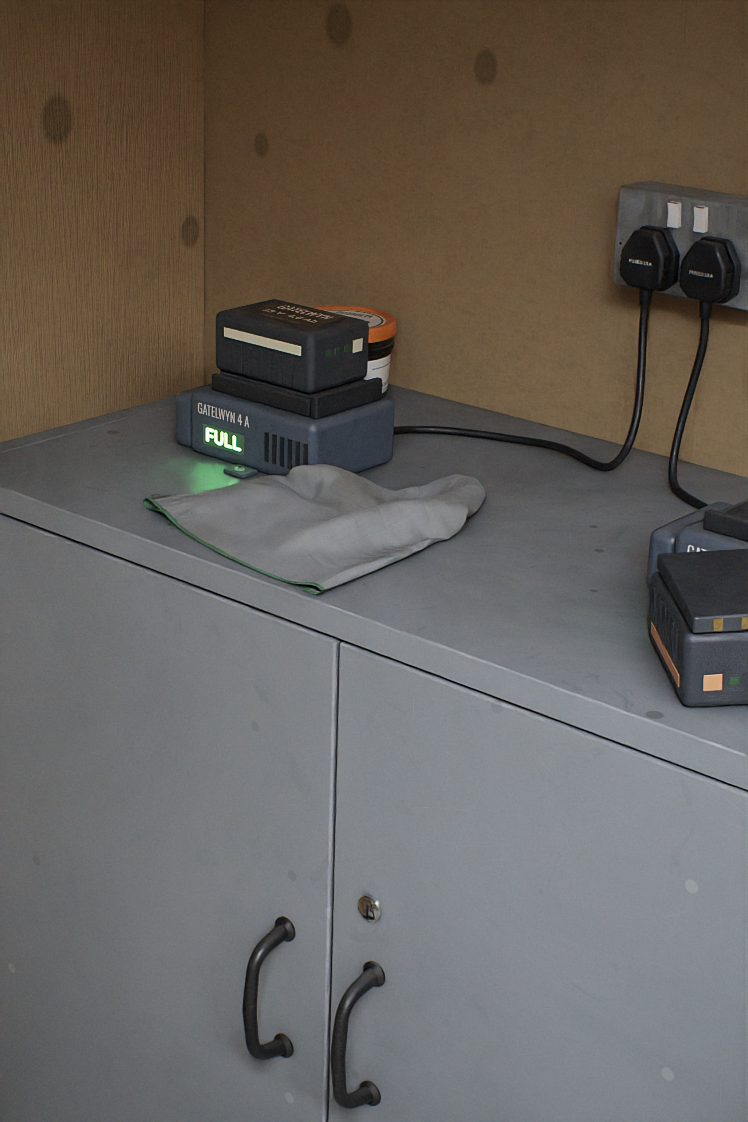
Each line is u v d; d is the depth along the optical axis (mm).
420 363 1892
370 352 1817
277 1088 1560
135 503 1563
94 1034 1715
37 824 1686
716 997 1232
